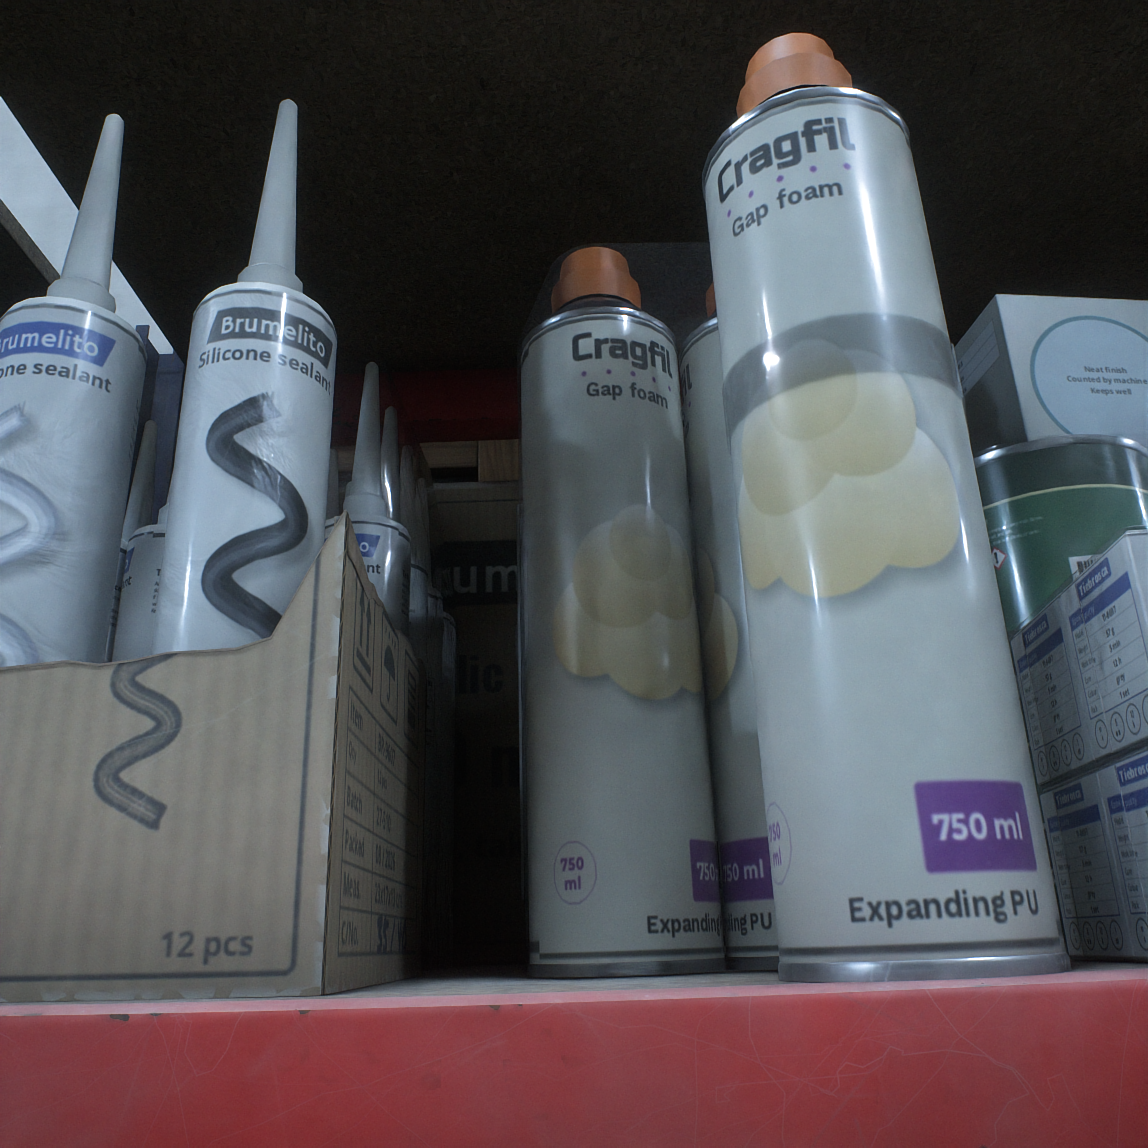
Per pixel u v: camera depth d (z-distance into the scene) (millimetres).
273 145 368
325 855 244
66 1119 182
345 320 813
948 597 233
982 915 207
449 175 663
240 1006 191
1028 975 205
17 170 1262
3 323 326
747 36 567
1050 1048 184
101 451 319
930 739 220
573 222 711
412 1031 187
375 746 315
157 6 535
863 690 227
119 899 240
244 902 240
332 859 249
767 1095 182
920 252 276
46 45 555
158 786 250
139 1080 184
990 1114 180
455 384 881
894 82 600
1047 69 593
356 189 673
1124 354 446
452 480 1153
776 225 278
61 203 1241
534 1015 187
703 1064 184
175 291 769
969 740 221
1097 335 448
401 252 735
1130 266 775
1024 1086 182
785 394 261
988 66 590
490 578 698
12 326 322
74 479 309
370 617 314
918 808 215
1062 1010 186
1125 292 806
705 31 563
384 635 341
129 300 1187
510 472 1131
